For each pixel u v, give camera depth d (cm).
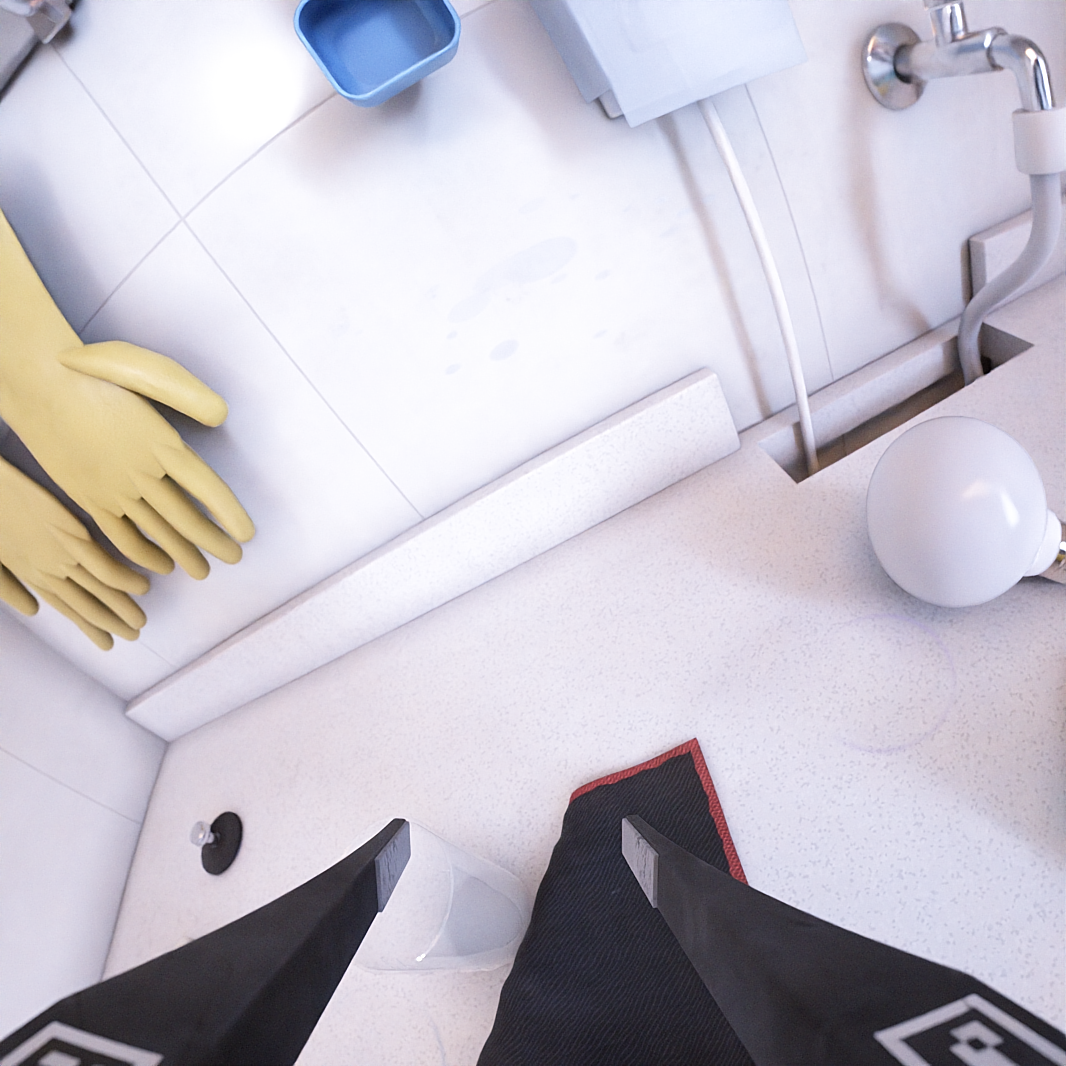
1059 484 18.2
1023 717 13.8
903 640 18.8
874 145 22.4
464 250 24.7
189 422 27.4
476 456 32.3
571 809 21.0
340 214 22.4
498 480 32.8
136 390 21.0
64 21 12.3
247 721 39.3
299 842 27.2
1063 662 13.9
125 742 39.5
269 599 36.6
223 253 22.2
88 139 16.5
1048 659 14.4
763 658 22.2
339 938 6.7
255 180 20.3
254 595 36.2
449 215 23.4
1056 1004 7.7
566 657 28.2
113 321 22.6
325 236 22.9
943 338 29.2
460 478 33.1
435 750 27.9
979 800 13.0
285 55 16.8
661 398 30.2
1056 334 23.5
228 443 28.8
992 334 27.7
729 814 18.1
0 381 19.2
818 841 15.5
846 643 20.4
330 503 32.6
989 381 24.6
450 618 35.5
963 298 29.0
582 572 32.3
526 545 34.8
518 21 17.7
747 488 30.0
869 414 32.0
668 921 8.6
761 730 19.9
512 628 31.9
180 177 19.2
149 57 15.1
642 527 32.4
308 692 37.8
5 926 21.0
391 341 27.1
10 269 16.2
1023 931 9.5
